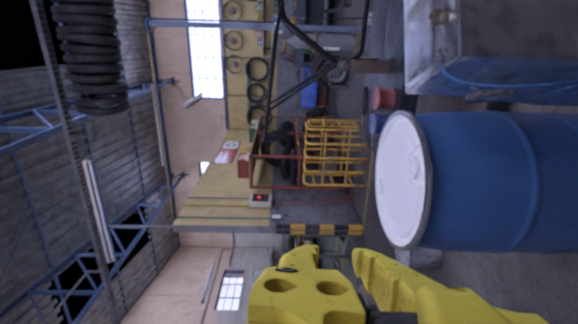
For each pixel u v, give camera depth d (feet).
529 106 4.642
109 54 11.807
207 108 26.617
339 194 16.656
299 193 16.643
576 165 2.687
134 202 24.057
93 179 10.199
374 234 12.210
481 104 4.891
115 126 21.389
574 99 2.589
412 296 0.284
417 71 2.273
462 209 2.695
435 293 0.194
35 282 16.346
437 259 7.066
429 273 7.655
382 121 4.965
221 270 28.920
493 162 2.678
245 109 26.702
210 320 23.877
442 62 1.865
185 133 27.427
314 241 32.008
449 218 2.738
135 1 22.169
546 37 1.766
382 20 5.504
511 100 2.651
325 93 26.293
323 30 11.099
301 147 23.429
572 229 2.765
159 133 15.049
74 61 11.355
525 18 1.772
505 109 5.142
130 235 24.032
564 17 1.778
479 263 5.738
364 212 13.728
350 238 16.401
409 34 2.431
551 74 2.016
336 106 21.458
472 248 2.990
